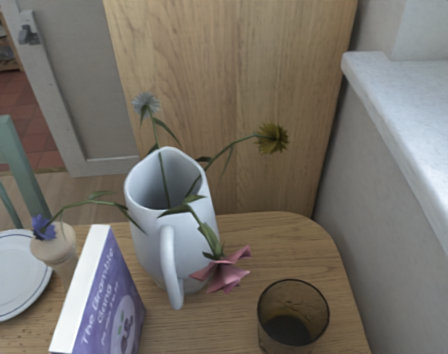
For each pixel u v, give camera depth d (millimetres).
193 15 456
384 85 387
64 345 283
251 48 496
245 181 686
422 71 408
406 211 416
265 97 556
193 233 423
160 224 398
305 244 581
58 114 1451
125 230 606
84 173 1721
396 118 347
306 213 773
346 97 572
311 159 659
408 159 313
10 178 1741
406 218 417
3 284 528
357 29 505
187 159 444
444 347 348
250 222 613
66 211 1594
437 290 360
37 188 697
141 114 490
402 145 323
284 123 595
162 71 510
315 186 713
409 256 415
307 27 480
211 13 456
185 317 502
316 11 464
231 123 586
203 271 295
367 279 541
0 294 517
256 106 567
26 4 1155
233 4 450
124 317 413
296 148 637
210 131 594
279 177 686
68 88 1406
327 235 592
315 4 457
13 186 1704
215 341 478
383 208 475
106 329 357
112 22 452
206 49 492
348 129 576
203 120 577
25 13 1148
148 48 483
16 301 503
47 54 1277
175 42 480
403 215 424
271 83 539
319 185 757
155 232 408
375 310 517
